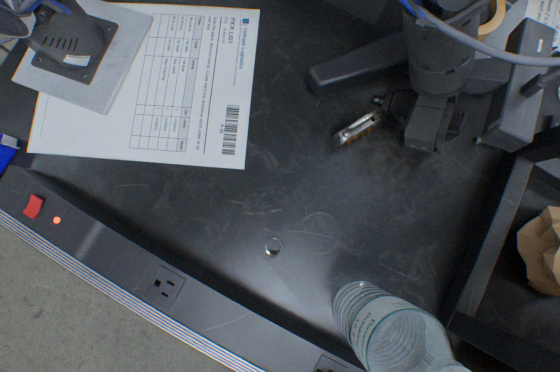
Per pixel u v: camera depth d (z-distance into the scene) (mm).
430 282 355
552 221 330
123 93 382
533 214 369
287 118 381
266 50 394
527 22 256
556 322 350
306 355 297
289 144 376
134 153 370
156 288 304
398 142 379
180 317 301
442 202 369
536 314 351
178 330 313
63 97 371
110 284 312
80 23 326
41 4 269
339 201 367
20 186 316
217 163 371
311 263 356
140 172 368
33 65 372
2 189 315
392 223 364
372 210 366
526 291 355
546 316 351
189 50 392
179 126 377
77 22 321
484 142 375
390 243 361
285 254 357
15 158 367
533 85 224
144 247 316
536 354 213
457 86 270
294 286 352
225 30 397
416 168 375
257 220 362
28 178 318
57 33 308
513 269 359
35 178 327
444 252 360
